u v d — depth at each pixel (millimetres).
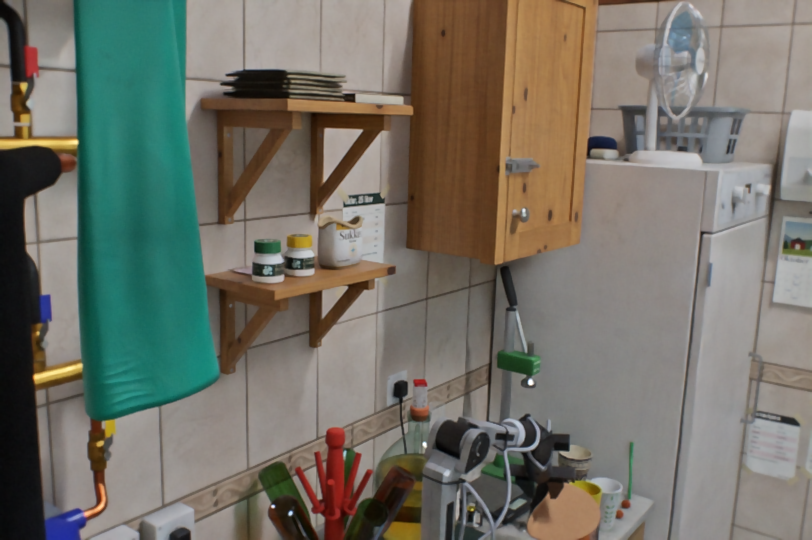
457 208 1829
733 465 2473
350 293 1607
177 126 380
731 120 2214
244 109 1314
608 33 2616
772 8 2305
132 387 379
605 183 2060
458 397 2247
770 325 2432
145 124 365
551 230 1945
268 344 1601
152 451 1402
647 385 2065
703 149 2239
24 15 1113
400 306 1955
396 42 1795
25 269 564
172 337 391
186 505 1483
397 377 1984
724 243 2002
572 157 1999
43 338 1113
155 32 363
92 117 345
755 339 2466
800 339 2384
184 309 396
